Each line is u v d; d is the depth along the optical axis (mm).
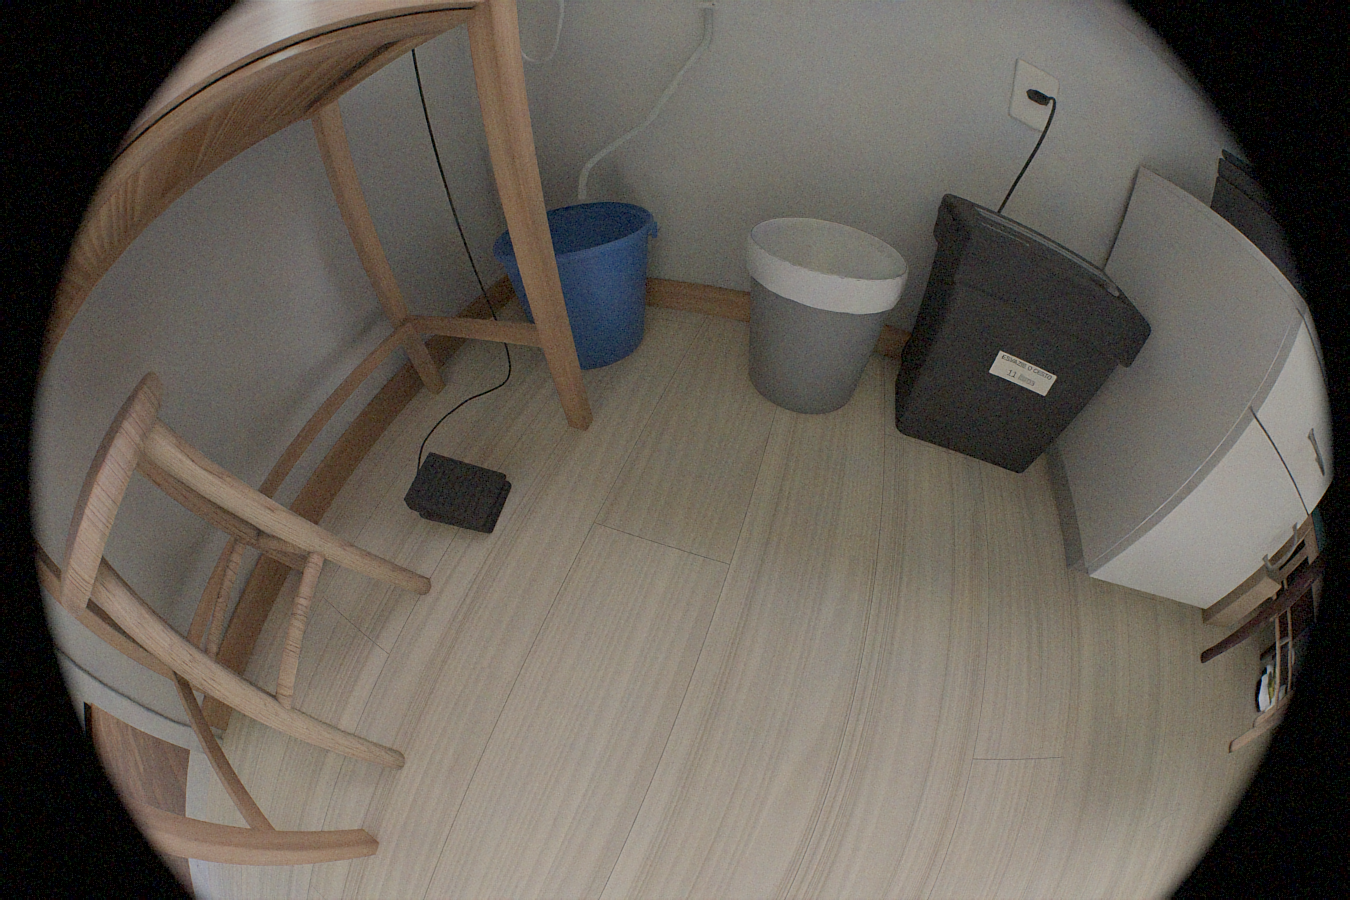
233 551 302
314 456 532
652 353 769
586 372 742
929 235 543
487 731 383
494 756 365
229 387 331
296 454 422
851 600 476
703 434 643
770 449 623
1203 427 182
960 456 607
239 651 357
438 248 666
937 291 479
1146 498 291
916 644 433
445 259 697
